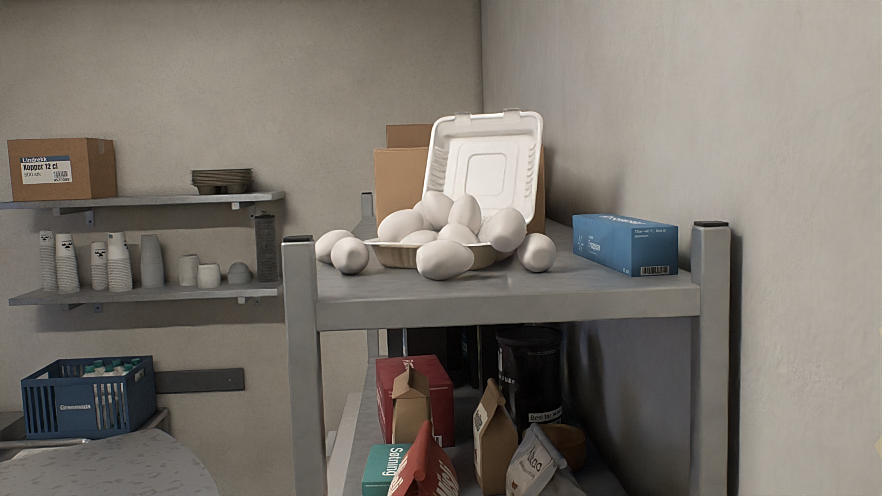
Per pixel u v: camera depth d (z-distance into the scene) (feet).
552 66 5.232
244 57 9.839
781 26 2.045
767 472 2.223
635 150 3.396
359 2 9.828
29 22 9.662
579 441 3.828
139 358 9.984
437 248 2.569
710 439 2.399
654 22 3.076
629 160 3.494
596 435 4.338
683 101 2.787
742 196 2.322
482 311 2.328
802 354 1.997
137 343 10.210
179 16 9.741
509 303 2.330
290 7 9.794
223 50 9.817
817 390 1.929
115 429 9.102
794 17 1.975
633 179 3.442
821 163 1.872
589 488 3.616
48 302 9.113
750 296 2.292
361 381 10.419
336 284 2.614
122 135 9.881
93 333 10.166
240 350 10.288
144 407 9.636
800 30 1.948
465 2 9.892
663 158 3.028
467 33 9.939
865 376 1.721
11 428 9.595
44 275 9.593
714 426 2.394
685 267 2.828
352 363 10.384
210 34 9.785
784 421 2.109
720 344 2.364
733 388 2.440
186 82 9.841
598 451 4.073
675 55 2.852
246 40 9.816
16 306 10.075
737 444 2.425
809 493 1.987
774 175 2.114
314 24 9.833
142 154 9.922
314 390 2.319
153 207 10.009
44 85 9.761
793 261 2.027
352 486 3.725
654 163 3.141
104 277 9.629
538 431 3.270
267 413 10.409
